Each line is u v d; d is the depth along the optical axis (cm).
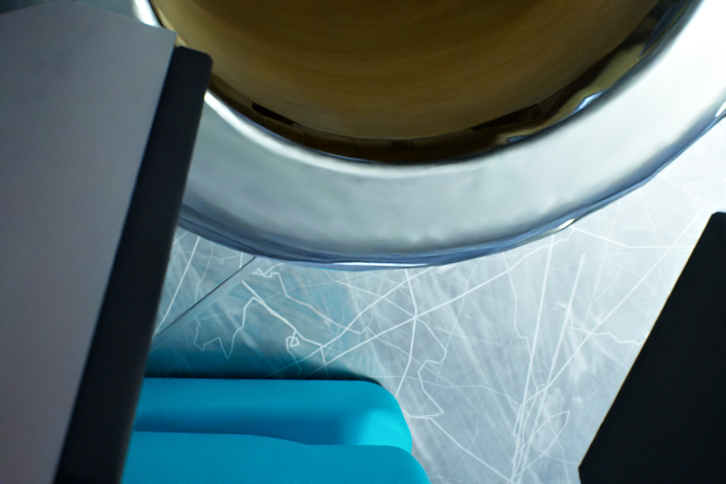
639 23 15.9
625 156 16.2
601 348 32.4
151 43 6.6
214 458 27.7
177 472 27.2
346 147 15.5
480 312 30.8
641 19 15.9
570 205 16.4
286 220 15.5
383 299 30.0
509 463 33.7
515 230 16.4
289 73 16.4
